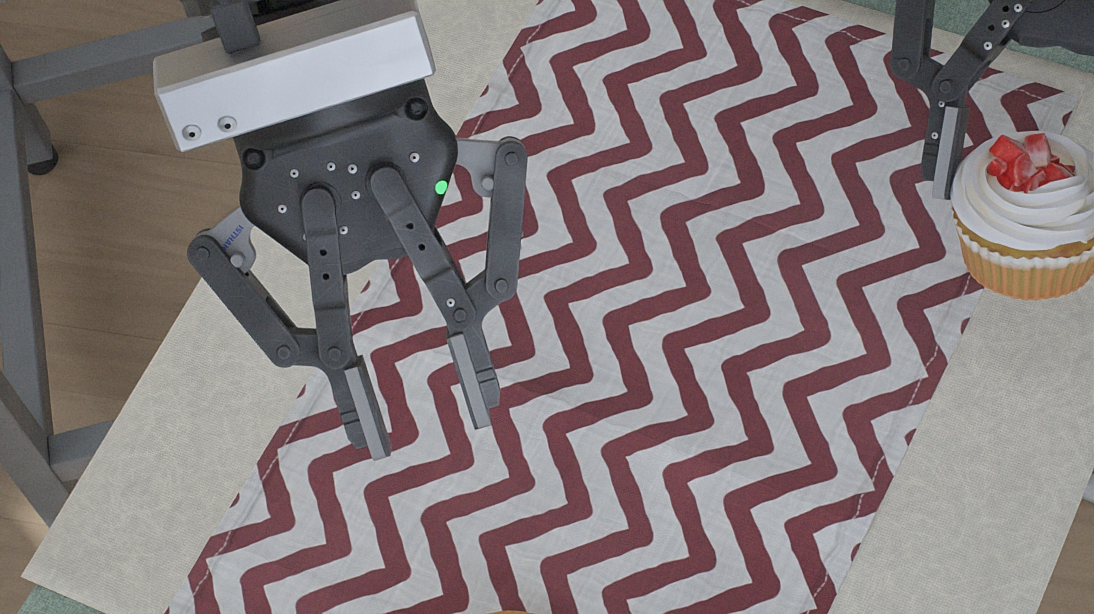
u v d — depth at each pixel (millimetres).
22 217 2044
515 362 1014
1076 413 968
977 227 930
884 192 1034
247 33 763
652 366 1005
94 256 2178
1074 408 969
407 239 868
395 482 994
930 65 947
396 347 1025
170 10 2315
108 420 2086
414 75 772
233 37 763
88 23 2321
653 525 967
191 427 1023
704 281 1023
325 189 863
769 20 1090
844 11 1088
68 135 2254
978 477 960
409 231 867
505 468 990
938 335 994
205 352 1042
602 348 1013
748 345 1004
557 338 1019
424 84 869
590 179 1058
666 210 1044
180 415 1027
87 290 2160
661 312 1018
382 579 972
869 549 950
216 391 1031
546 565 965
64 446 1920
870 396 984
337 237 866
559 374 1008
